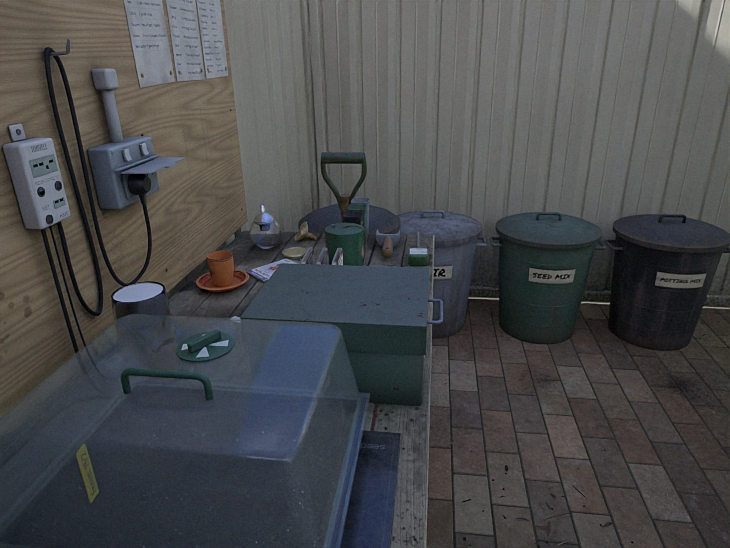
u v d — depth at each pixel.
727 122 2.454
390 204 2.814
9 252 0.720
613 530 1.510
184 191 1.218
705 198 2.600
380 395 0.817
